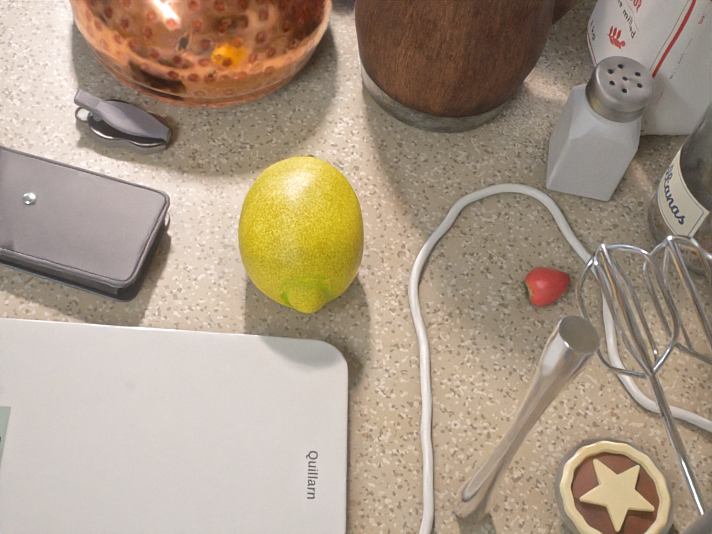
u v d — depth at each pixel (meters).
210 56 0.715
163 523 0.595
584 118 0.718
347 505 0.634
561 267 0.740
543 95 0.815
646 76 0.707
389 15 0.703
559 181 0.760
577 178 0.755
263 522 0.604
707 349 0.724
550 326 0.715
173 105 0.761
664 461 0.678
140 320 0.674
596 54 0.823
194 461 0.615
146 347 0.646
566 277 0.708
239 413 0.634
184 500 0.603
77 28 0.783
